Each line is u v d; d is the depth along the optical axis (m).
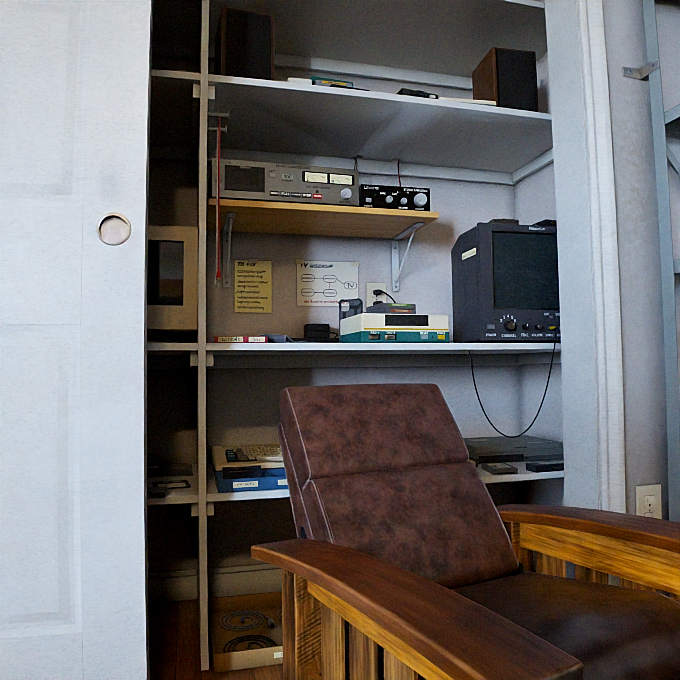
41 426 1.009
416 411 1.281
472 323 1.615
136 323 1.057
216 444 1.804
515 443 1.760
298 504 1.127
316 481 1.081
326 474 1.106
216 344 1.368
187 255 1.439
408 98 1.526
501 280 1.584
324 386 1.239
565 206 1.364
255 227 1.794
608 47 1.325
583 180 1.298
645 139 1.336
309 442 1.127
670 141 1.355
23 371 1.007
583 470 1.298
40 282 1.019
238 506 1.810
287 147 1.837
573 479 1.333
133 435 1.045
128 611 1.026
